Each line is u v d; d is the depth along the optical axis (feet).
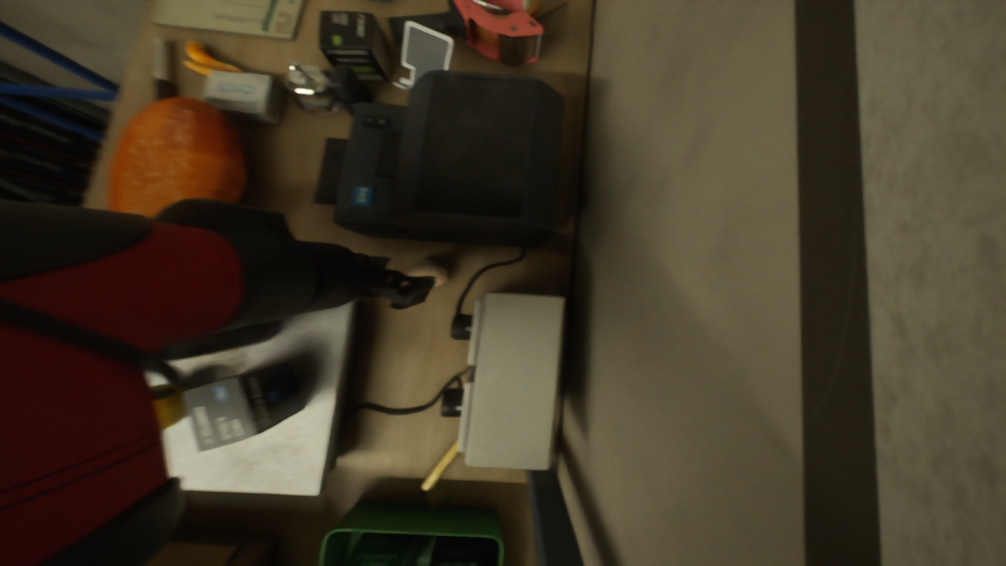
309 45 1.723
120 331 0.447
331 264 0.836
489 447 1.018
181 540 1.331
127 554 0.372
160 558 1.130
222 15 1.712
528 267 1.597
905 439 0.270
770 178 0.443
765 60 0.477
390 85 1.707
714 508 0.480
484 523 1.322
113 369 0.425
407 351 1.523
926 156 0.277
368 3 1.769
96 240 0.445
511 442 1.022
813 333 0.358
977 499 0.227
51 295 0.392
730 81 0.553
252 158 1.628
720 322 0.511
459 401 1.145
